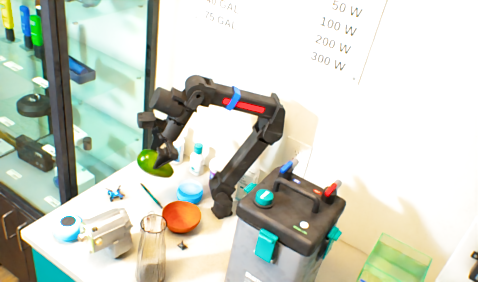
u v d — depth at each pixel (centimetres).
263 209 105.0
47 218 134.0
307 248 99.1
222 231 140.2
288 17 122.3
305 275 107.2
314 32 119.9
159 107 115.9
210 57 144.0
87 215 137.3
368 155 126.9
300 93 130.9
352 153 129.5
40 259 135.7
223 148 157.7
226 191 137.6
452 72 105.4
